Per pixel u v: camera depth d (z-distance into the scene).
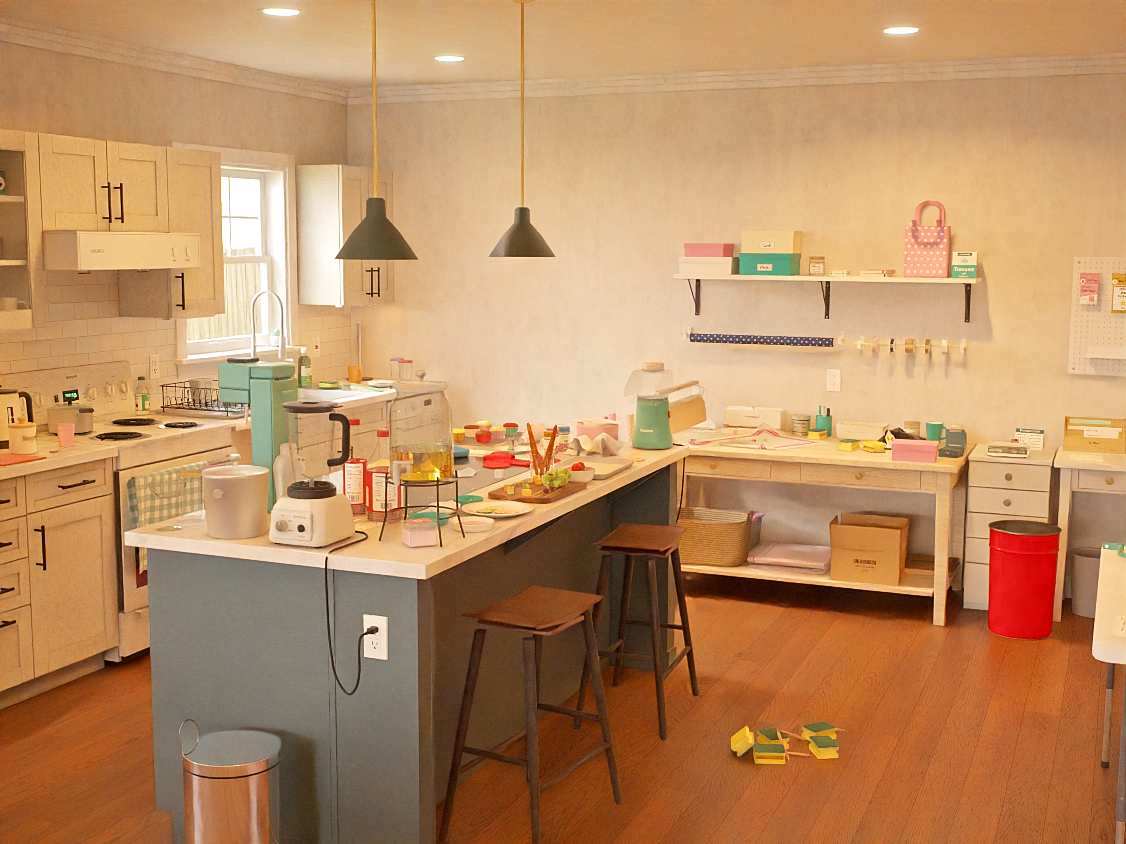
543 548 4.781
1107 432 6.324
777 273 6.738
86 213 5.515
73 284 5.872
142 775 4.329
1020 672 5.423
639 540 4.845
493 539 3.709
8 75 5.478
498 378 7.658
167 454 5.558
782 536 7.117
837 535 6.250
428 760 3.511
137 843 3.840
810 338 6.842
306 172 7.342
